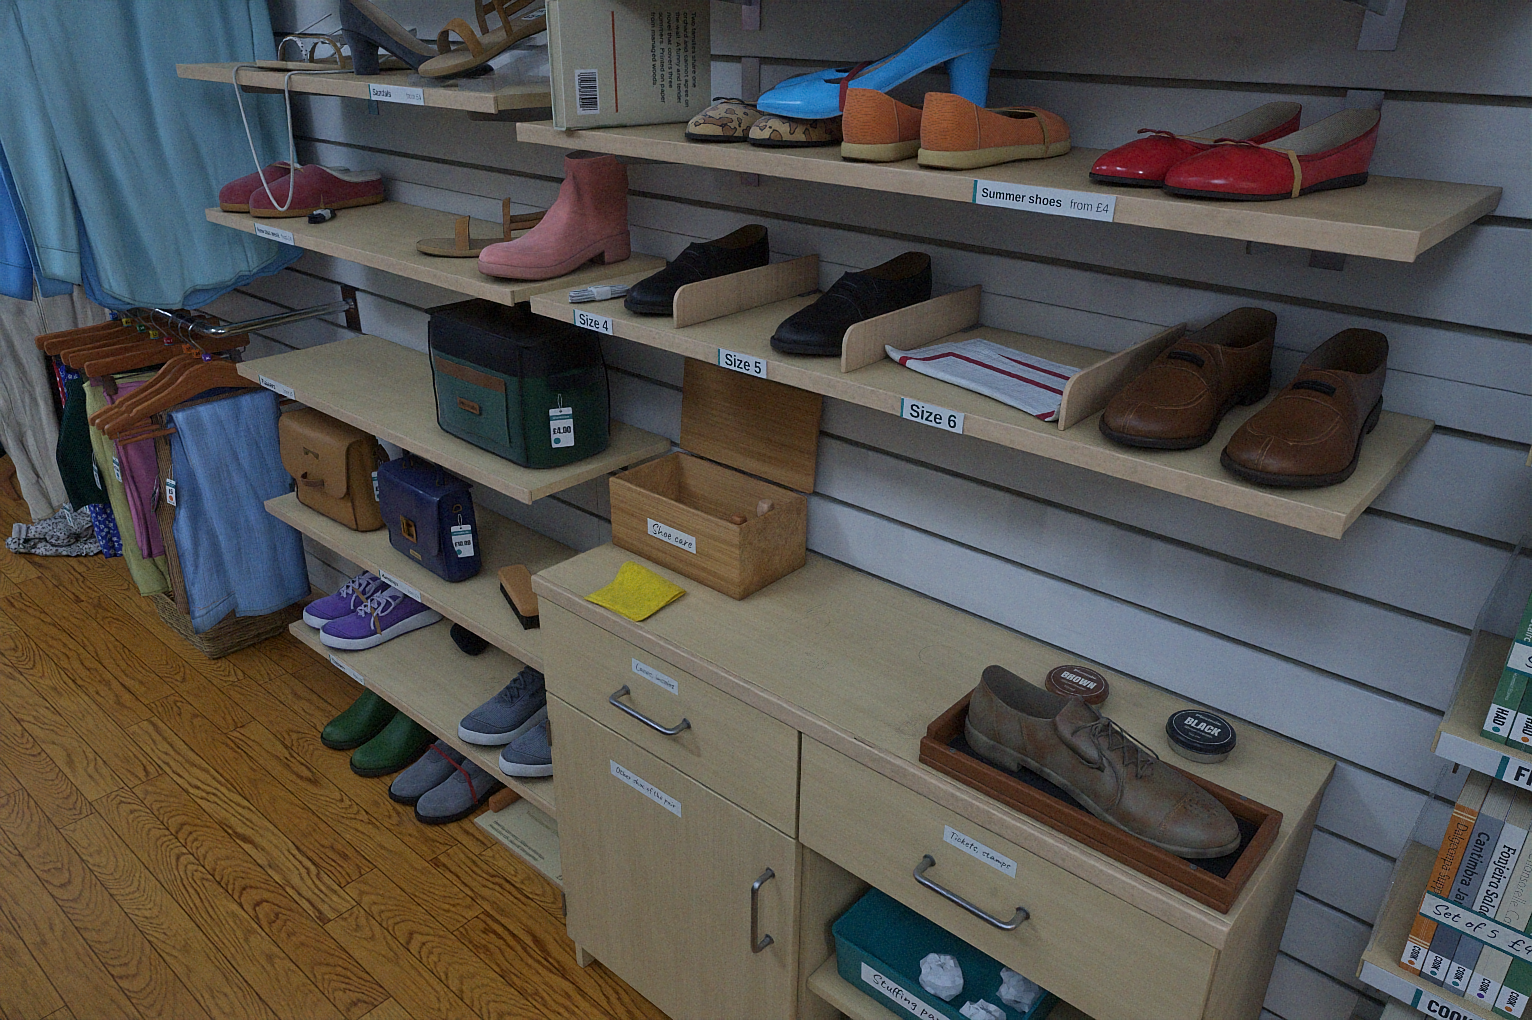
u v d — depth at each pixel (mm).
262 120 2190
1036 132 1095
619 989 1922
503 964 1968
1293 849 1209
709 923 1601
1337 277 1086
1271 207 857
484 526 2203
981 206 1318
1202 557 1273
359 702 2574
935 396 1113
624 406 1886
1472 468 1060
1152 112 1153
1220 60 1094
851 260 1471
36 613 3064
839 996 1493
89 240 2022
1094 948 1128
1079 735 1134
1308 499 890
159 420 2257
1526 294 988
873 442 1545
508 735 2036
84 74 1934
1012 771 1194
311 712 2655
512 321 1714
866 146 1057
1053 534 1397
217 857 2205
